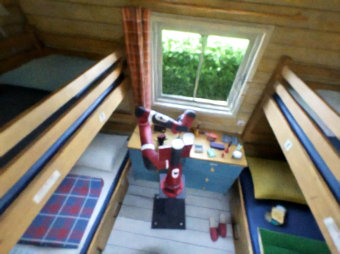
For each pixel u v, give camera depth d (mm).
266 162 1884
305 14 1098
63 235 1307
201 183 1949
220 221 1861
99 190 1610
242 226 1556
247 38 1274
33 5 1298
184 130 1222
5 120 919
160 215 1862
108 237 1628
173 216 1865
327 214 732
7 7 1234
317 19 1107
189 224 1827
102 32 1364
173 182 1308
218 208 1984
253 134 1829
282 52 1275
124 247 1626
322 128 982
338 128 742
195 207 1972
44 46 1508
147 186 2126
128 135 2247
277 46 1252
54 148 821
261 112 1593
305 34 1174
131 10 1097
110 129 2214
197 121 1891
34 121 631
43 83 1054
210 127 1927
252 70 1362
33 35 1392
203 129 1936
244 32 1223
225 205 2018
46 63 1188
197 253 1634
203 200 2044
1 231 569
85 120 1039
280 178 1733
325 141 801
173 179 1285
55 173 780
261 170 1804
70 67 1154
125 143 2112
